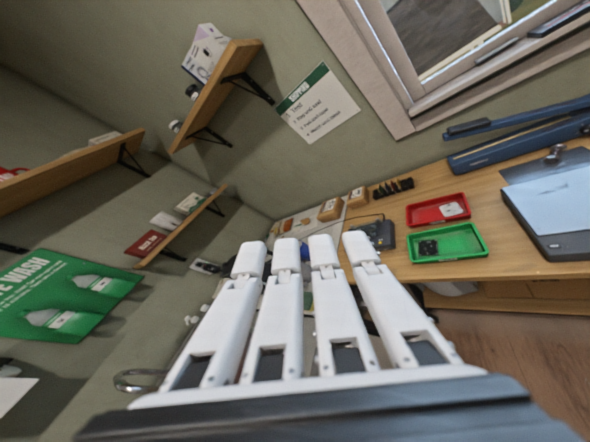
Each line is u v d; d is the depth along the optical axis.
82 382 0.616
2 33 0.652
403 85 0.638
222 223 1.142
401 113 0.629
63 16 0.580
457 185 0.606
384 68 0.549
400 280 0.507
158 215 0.819
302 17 0.490
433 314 1.129
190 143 0.870
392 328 0.057
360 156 0.814
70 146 0.803
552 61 0.468
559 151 0.467
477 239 0.452
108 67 0.686
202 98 0.573
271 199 1.201
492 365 0.857
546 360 0.780
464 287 0.894
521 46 0.455
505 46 0.481
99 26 0.585
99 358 0.656
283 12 0.489
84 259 0.715
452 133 0.530
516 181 0.496
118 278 0.698
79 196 0.767
